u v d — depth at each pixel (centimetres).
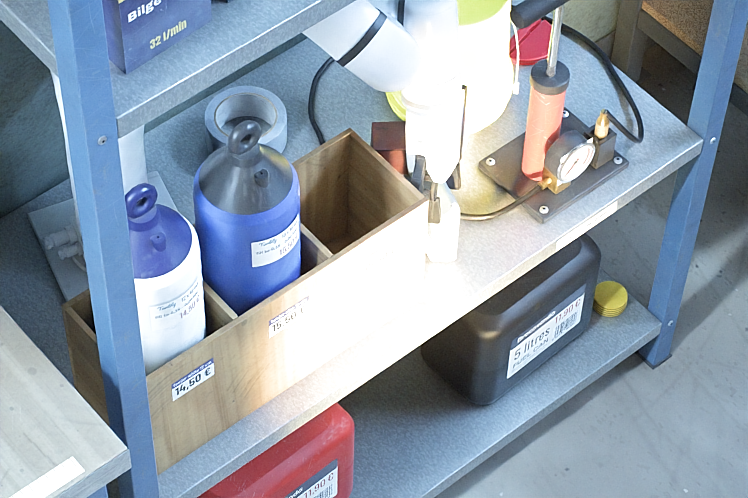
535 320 299.2
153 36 194.2
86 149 191.6
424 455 303.1
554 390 310.6
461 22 269.0
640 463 317.3
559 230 274.2
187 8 195.3
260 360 248.6
